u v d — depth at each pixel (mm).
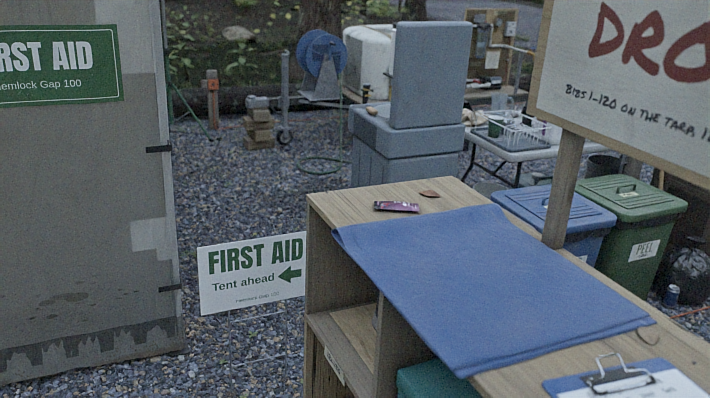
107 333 2690
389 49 5291
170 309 2775
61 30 2164
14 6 2088
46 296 2520
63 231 2443
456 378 1232
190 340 2987
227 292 2454
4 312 2469
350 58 5643
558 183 1275
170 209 2595
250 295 2504
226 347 2947
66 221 2434
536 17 15418
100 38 2221
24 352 2568
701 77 945
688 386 925
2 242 2359
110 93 2311
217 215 4260
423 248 1284
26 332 2537
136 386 2681
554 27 1213
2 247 2366
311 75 5652
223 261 2393
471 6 16929
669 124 1006
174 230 2643
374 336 1575
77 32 2184
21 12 2103
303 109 6679
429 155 3431
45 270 2477
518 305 1105
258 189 4701
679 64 976
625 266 3277
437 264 1225
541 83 1266
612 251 3229
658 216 3164
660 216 3171
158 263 2664
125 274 2617
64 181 2371
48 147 2301
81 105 2287
